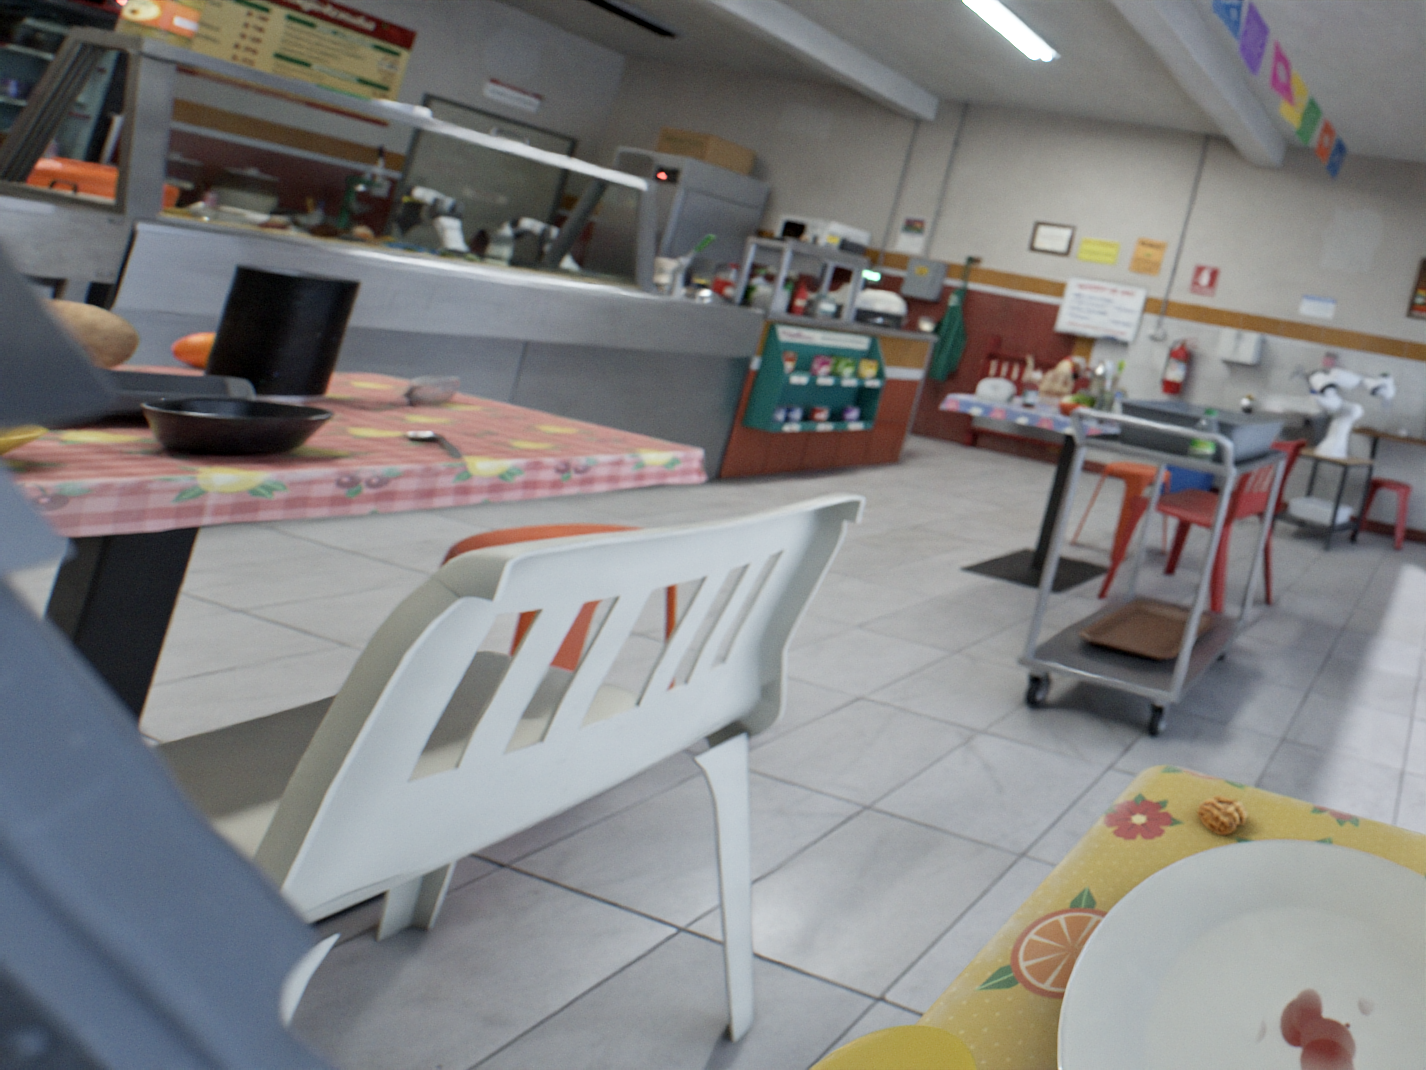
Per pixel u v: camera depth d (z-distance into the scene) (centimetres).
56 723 5.5
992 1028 29.4
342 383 114.9
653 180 526.1
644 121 612.4
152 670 87.6
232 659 143.7
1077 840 137.1
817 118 588.3
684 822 123.4
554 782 68.1
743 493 319.3
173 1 187.0
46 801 5.3
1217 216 532.4
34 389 5.1
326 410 82.8
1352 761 185.3
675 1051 87.0
